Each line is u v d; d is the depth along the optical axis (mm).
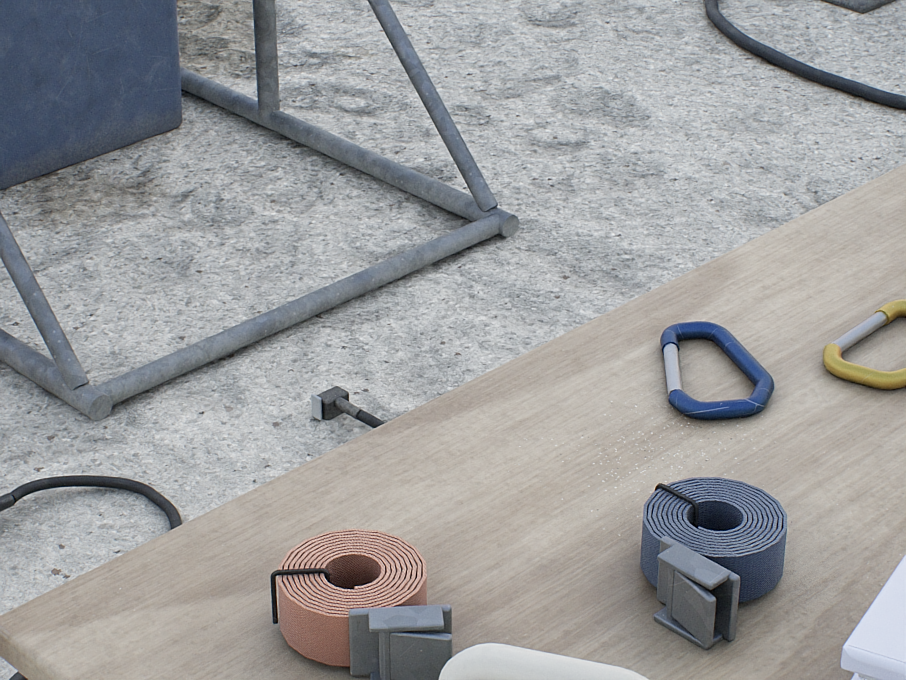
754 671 860
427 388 2533
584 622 889
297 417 2472
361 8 3665
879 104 3300
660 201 2990
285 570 868
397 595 856
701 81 3380
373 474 988
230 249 2854
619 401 1047
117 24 3047
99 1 3009
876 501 970
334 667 862
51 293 2741
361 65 3435
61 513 2296
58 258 2829
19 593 2168
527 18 3625
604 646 874
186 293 2743
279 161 3105
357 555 882
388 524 952
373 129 3208
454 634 881
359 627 843
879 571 922
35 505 2310
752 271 1170
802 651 872
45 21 2954
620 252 2850
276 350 2608
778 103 3302
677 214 2953
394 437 1017
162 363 2521
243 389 2528
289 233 2897
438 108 2895
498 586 911
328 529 948
